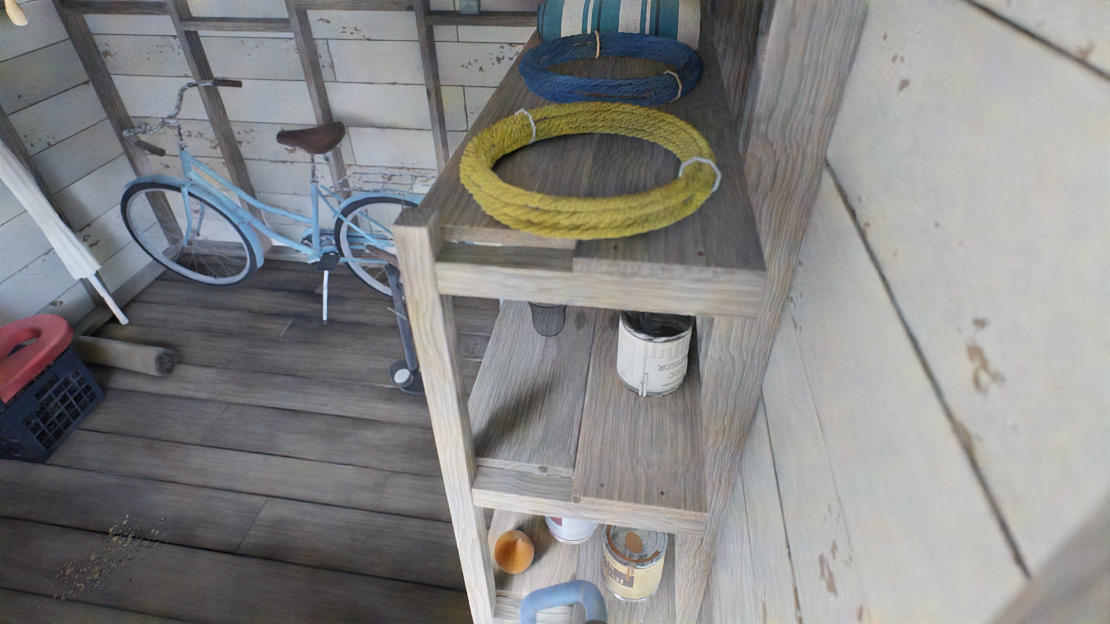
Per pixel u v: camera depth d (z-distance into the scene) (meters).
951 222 0.403
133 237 2.894
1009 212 0.342
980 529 0.344
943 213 0.415
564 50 1.000
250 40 2.632
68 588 1.840
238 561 1.897
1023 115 0.336
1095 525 0.152
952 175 0.407
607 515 0.796
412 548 1.918
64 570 1.887
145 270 3.148
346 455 2.215
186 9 2.571
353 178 2.975
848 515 0.538
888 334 0.485
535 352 0.998
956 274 0.392
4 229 2.463
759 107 0.661
